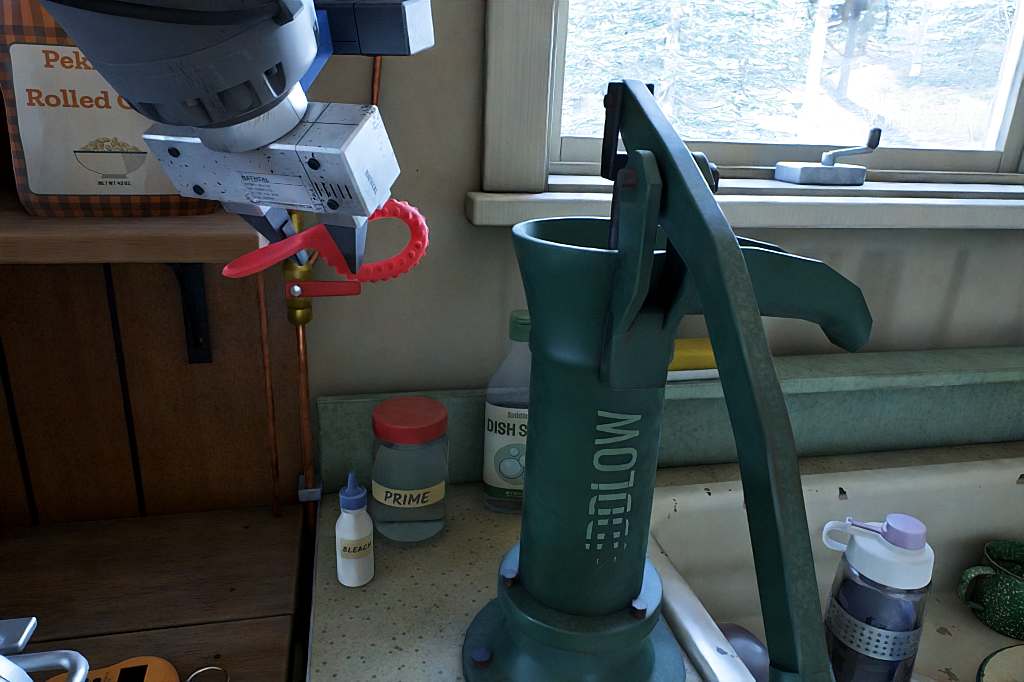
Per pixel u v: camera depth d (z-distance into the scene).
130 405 0.704
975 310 0.897
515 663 0.503
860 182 0.834
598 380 0.420
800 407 0.854
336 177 0.341
